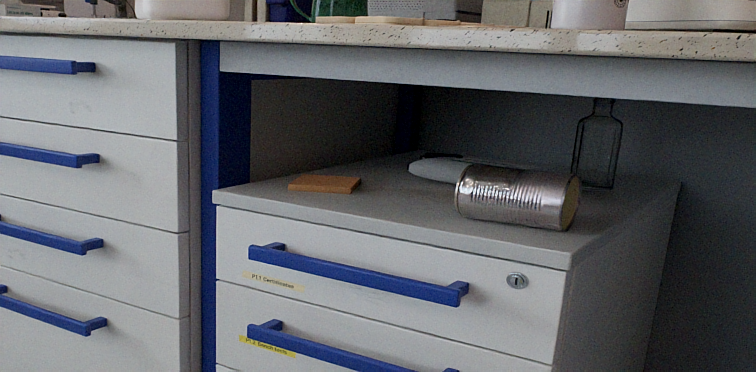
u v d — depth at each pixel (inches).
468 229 29.29
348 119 46.57
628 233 33.91
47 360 44.79
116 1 111.72
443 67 28.37
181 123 34.88
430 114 50.99
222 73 34.62
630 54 21.92
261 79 37.09
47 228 41.80
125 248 38.58
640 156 44.27
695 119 42.22
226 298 36.30
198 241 37.54
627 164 44.77
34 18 35.90
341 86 45.15
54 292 42.83
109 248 39.28
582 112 45.50
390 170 42.40
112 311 40.35
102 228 39.21
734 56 20.49
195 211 36.89
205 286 38.06
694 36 20.90
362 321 32.18
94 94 37.18
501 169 29.98
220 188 36.20
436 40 25.05
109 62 36.09
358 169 42.31
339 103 45.36
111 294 40.07
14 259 44.24
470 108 49.33
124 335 40.26
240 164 37.05
